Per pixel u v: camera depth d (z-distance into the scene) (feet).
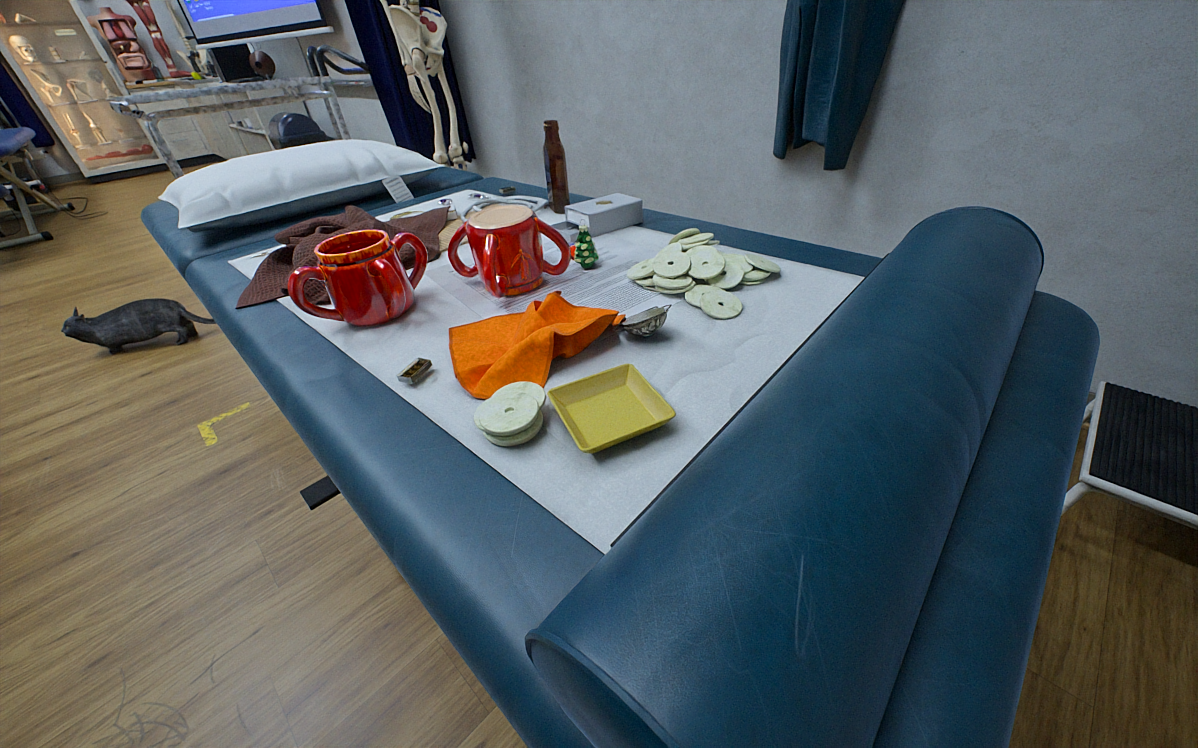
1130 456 3.179
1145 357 3.870
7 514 4.388
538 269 2.062
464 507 1.155
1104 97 3.395
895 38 4.049
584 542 1.049
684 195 6.277
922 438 0.933
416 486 1.222
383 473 1.273
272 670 3.099
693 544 0.738
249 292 2.297
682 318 1.801
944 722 0.746
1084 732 2.548
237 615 3.426
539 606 0.941
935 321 1.209
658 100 5.902
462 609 0.972
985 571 0.937
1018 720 2.610
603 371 1.442
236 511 4.224
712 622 0.632
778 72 4.806
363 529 3.967
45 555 3.978
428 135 8.367
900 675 0.800
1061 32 3.396
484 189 3.656
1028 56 3.561
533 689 0.839
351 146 3.630
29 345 7.178
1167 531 3.452
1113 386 3.751
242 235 3.132
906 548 0.787
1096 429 3.417
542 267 2.081
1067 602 3.098
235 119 15.839
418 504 1.175
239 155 17.461
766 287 1.962
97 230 12.281
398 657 3.110
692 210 6.297
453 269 2.350
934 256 1.513
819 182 5.015
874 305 1.314
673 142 6.026
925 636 0.847
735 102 5.247
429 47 6.687
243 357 2.004
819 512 0.767
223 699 2.978
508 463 1.253
